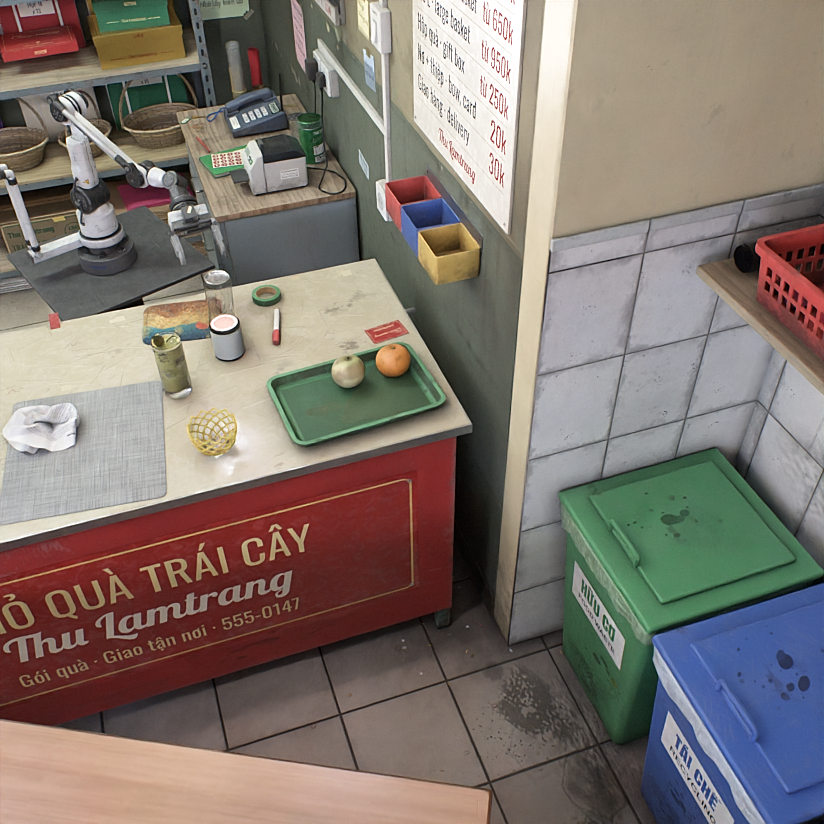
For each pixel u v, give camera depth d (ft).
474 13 5.487
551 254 5.342
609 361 6.131
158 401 6.768
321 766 4.932
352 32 8.301
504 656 8.151
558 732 7.600
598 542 6.497
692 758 5.940
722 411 6.930
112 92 12.266
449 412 6.615
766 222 5.749
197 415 6.336
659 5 4.529
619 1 4.445
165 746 5.038
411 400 6.702
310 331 7.377
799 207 5.757
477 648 8.219
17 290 12.640
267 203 9.331
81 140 7.662
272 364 7.072
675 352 6.294
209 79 11.487
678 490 6.799
